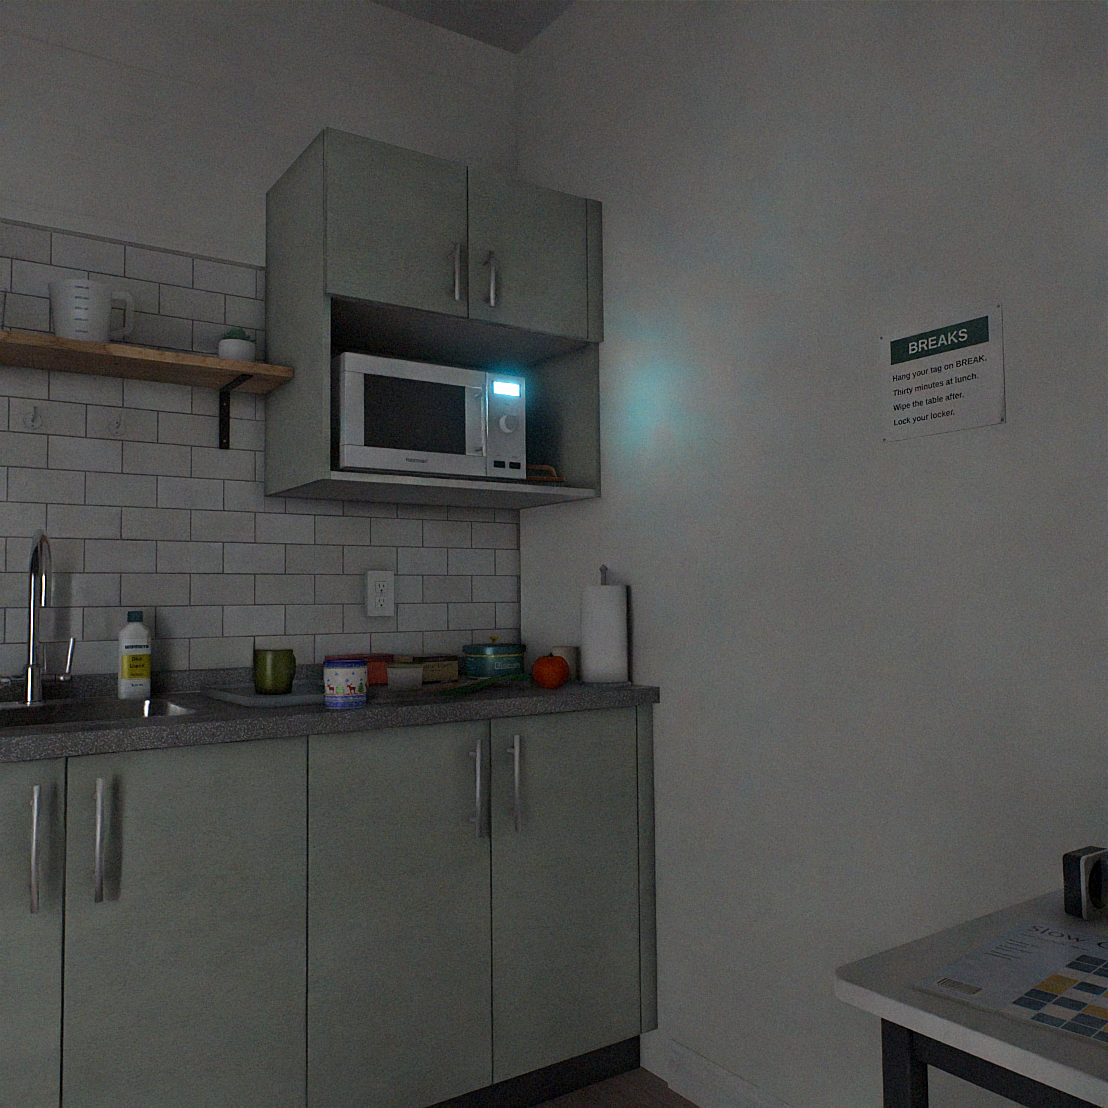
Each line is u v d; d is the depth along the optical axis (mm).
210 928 1706
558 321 2412
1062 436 1504
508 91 2866
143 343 2246
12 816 1543
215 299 2344
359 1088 1845
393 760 1917
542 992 2086
